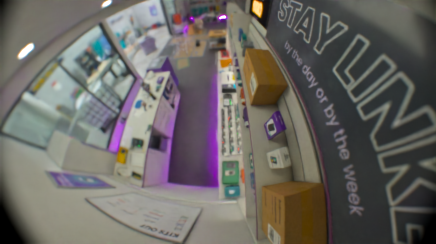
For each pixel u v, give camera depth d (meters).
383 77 0.067
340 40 0.147
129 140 1.357
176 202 0.798
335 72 0.182
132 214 0.361
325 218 0.153
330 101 0.207
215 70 3.540
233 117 1.500
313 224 0.153
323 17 0.174
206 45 4.551
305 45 0.281
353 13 0.091
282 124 0.429
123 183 0.878
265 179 0.441
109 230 0.160
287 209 0.204
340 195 0.120
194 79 3.329
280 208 0.227
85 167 0.639
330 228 0.097
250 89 0.673
